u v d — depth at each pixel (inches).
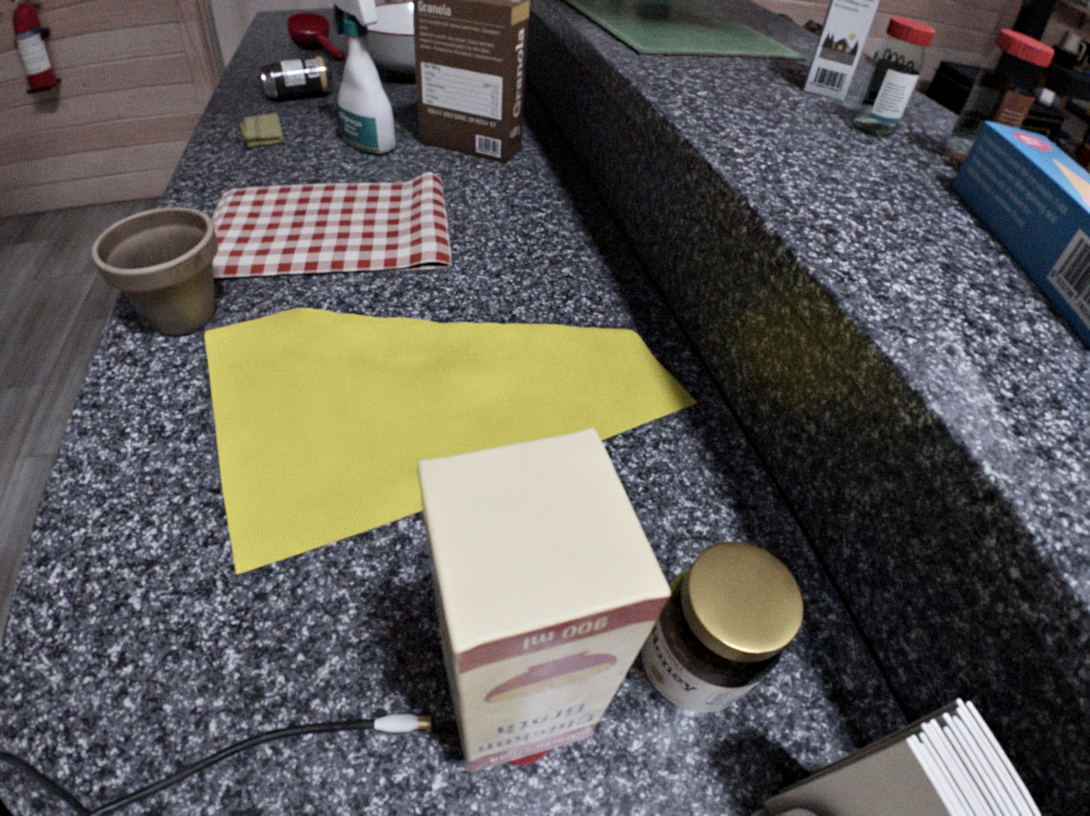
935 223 17.66
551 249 28.69
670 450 20.41
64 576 15.21
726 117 22.13
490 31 29.74
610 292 26.61
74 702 12.97
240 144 34.49
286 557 16.41
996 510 10.36
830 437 16.90
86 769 11.95
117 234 20.86
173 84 84.99
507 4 28.90
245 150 33.94
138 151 90.30
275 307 24.01
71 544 15.91
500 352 22.45
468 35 30.28
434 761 13.21
